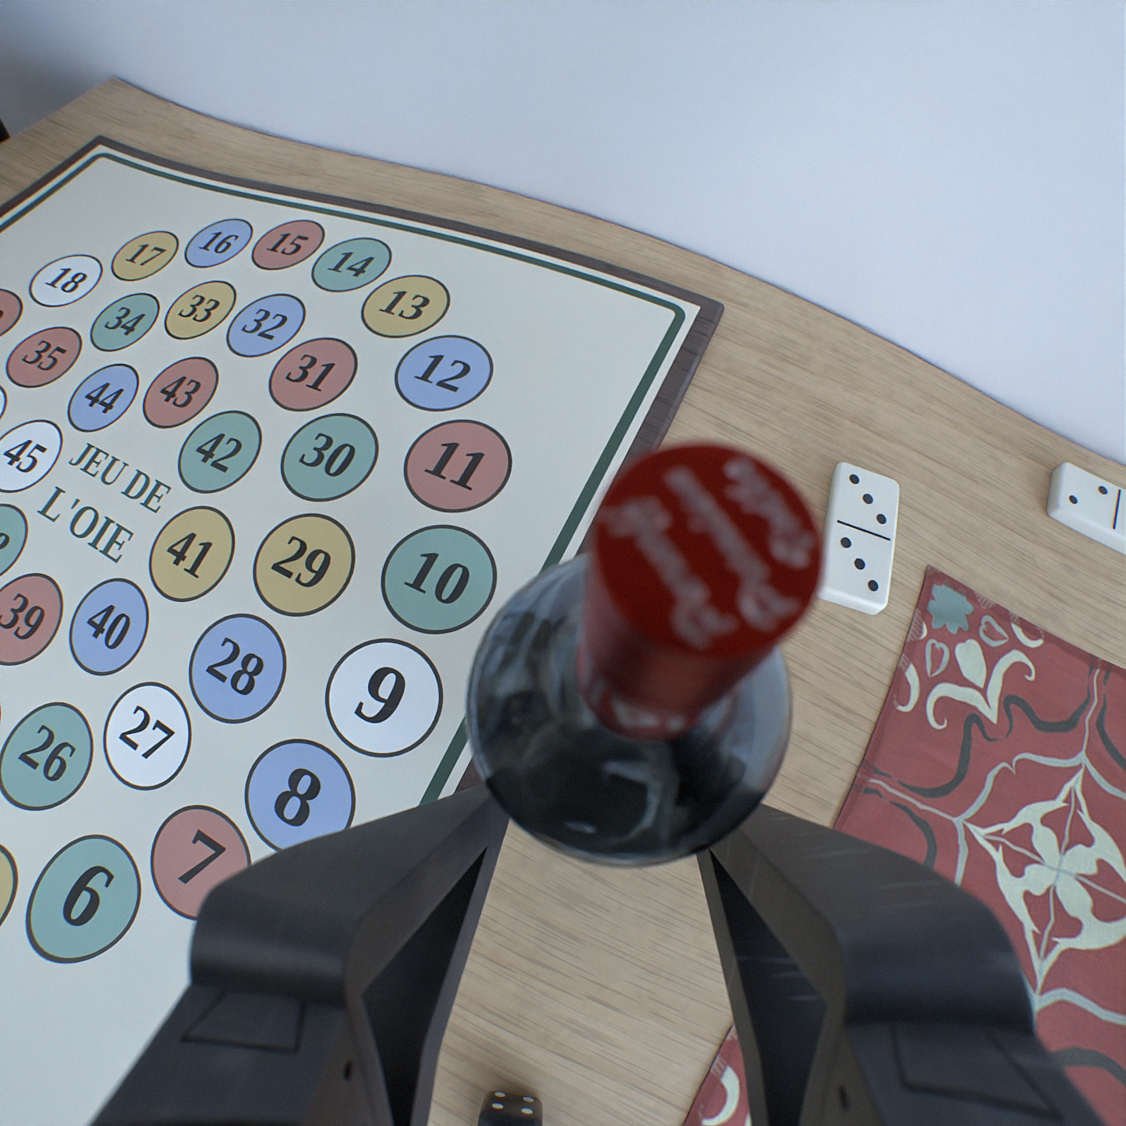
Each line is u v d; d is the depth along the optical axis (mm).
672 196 245
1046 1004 158
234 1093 53
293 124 295
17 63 368
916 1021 58
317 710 186
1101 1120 52
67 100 371
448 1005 98
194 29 274
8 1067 149
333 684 189
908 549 212
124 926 160
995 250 191
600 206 267
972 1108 52
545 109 232
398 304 242
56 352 240
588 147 240
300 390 227
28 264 260
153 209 274
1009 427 232
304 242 259
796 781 184
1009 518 217
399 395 225
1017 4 149
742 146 208
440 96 246
